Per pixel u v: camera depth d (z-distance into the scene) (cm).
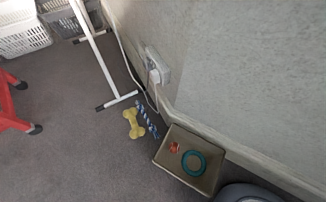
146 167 75.8
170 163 75.7
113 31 127.3
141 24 57.9
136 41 76.8
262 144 51.1
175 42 38.8
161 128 85.2
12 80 91.4
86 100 95.8
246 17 23.3
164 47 46.8
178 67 43.6
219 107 46.9
